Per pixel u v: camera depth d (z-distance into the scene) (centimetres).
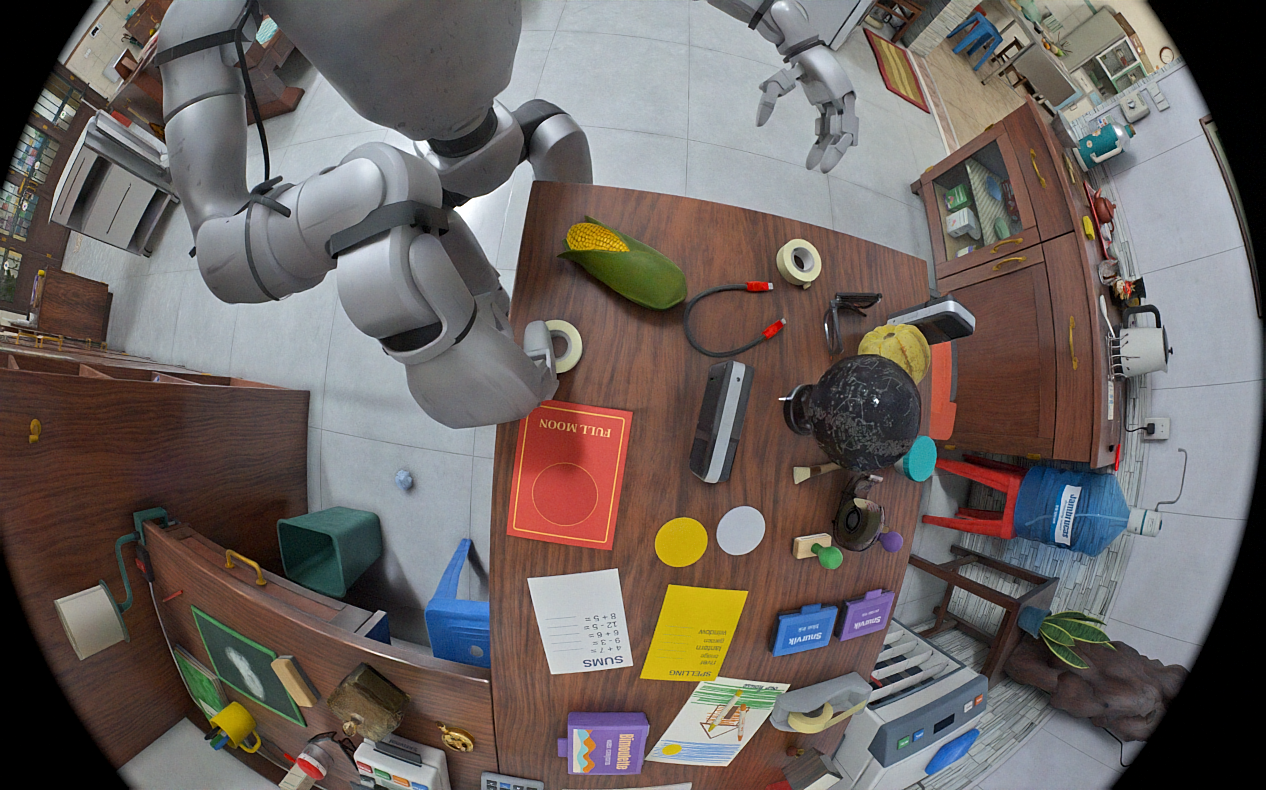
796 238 44.5
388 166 14.4
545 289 41.6
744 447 42.2
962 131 142.8
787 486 42.3
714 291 42.6
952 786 29.7
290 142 112.6
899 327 39.5
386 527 107.6
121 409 32.1
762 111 35.5
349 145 114.8
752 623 40.8
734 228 43.9
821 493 42.5
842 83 29.3
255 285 15.8
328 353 109.8
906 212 131.3
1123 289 43.5
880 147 133.1
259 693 31.9
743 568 41.2
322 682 34.9
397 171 14.5
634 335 42.0
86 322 70.8
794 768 34.6
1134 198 35.4
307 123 113.7
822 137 38.2
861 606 40.1
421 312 16.8
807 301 44.0
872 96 136.2
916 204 132.4
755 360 42.9
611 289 42.2
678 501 41.2
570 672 38.5
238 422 73.1
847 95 30.1
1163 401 31.8
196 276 104.7
